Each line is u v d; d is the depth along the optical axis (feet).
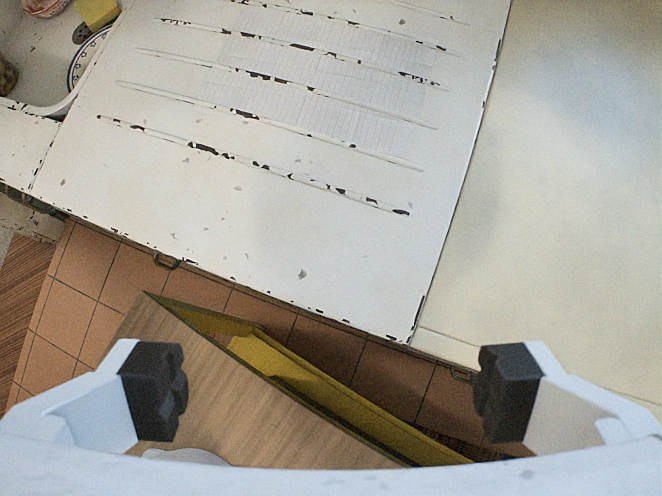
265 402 1.910
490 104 1.533
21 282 4.589
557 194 1.448
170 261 4.510
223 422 1.903
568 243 1.412
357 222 1.480
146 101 1.642
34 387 4.338
